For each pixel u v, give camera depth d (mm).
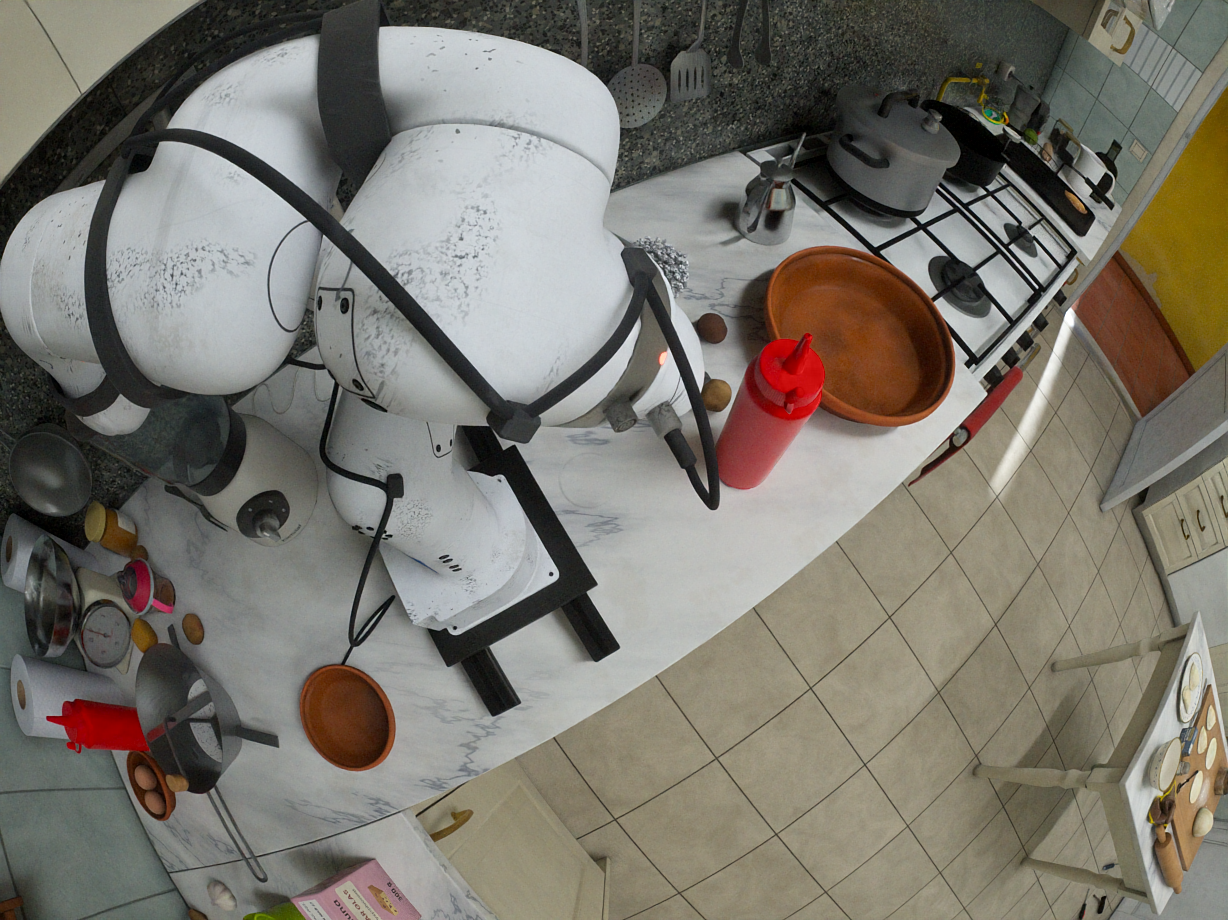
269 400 638
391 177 110
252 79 88
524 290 121
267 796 416
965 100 1055
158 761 337
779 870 1062
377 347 110
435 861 409
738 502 583
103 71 62
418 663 508
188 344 107
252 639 503
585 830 1138
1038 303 783
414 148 110
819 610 1389
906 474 596
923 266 804
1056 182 965
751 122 803
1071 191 942
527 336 126
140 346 101
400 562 443
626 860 1097
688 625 529
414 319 102
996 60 905
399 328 108
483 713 489
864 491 587
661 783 1199
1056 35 838
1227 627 749
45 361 109
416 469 277
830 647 1344
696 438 614
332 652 506
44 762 197
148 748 361
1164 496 1204
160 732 358
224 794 403
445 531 328
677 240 743
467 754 469
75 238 78
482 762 466
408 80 103
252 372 132
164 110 223
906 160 664
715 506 193
